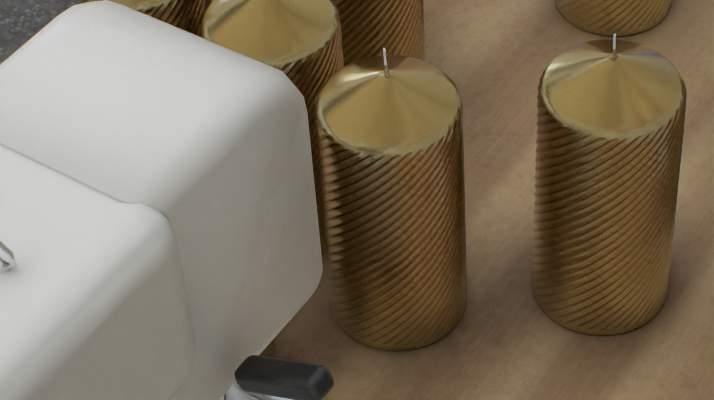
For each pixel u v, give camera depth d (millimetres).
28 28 2223
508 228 923
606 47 801
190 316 581
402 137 777
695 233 913
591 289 846
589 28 1024
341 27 928
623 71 783
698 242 908
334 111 789
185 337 577
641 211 811
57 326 518
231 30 829
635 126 776
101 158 561
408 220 806
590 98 782
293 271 645
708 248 905
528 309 883
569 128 782
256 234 611
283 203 619
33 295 522
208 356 615
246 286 619
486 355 865
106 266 532
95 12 614
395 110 780
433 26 1038
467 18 1042
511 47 1021
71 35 604
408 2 930
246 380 620
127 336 544
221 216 586
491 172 952
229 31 830
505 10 1045
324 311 890
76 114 576
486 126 977
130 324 543
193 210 569
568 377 852
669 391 843
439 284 845
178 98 579
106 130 570
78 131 571
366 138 778
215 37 832
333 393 853
